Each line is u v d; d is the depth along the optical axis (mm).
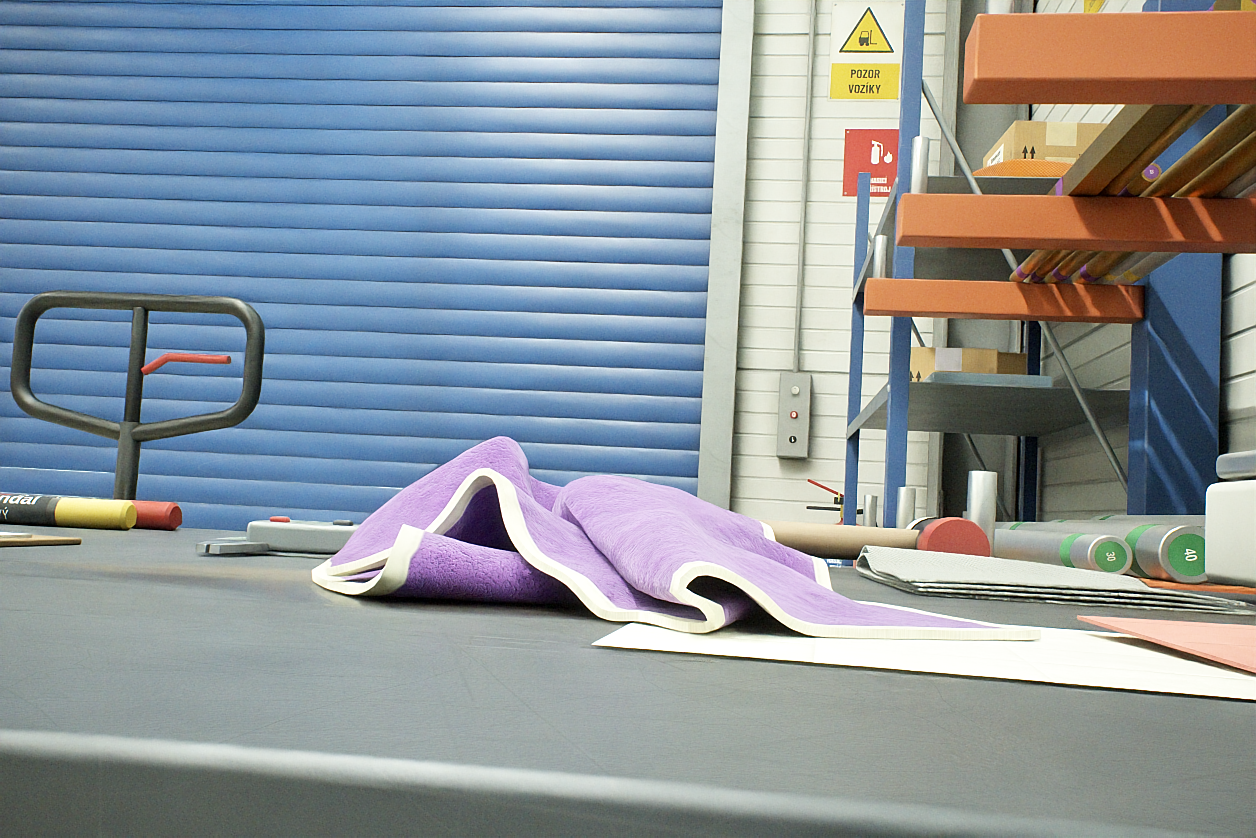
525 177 3372
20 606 254
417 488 394
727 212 3272
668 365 3276
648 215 3320
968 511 825
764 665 221
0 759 129
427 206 3406
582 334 3313
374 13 3471
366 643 221
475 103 3411
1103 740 163
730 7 3320
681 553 271
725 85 3303
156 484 3433
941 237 1278
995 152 2001
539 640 241
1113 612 437
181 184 3502
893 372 1818
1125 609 460
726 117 3295
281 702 155
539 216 3358
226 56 3519
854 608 309
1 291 3548
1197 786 136
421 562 302
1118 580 568
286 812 125
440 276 3379
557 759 130
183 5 3552
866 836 117
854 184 3323
